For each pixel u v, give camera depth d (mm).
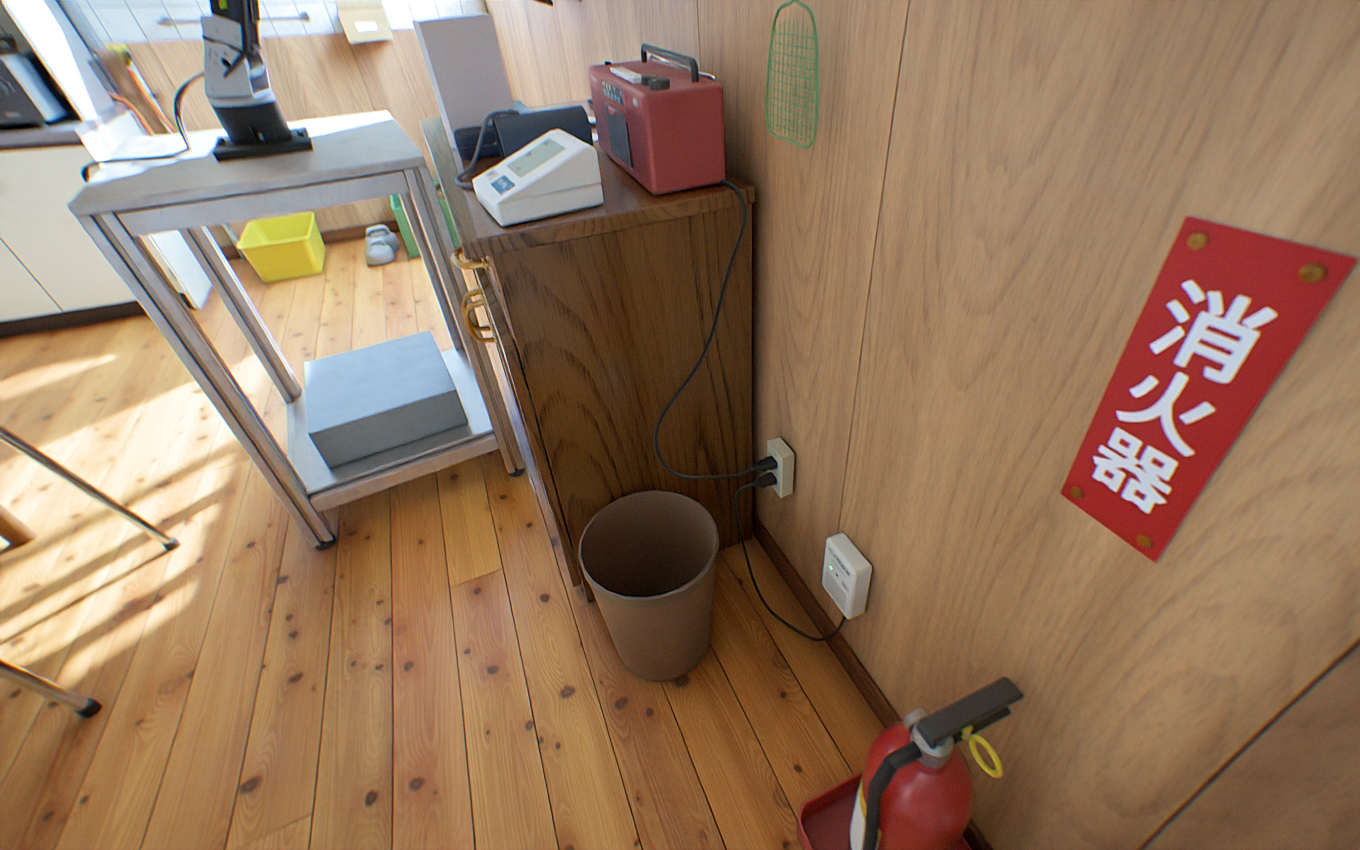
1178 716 484
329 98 2584
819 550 1017
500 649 1115
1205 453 404
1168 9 359
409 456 1343
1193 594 442
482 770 952
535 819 895
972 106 492
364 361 1488
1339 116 309
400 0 2509
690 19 905
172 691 1098
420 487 1479
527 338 828
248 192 959
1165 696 488
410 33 2574
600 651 1099
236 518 1432
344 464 1334
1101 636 526
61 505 1505
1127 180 401
